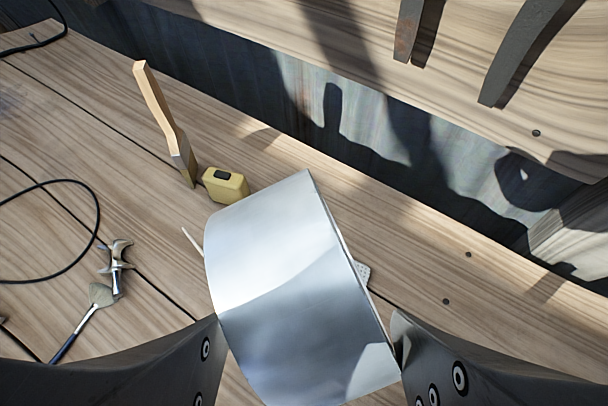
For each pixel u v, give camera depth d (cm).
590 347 41.5
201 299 46.8
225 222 14.2
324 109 67.2
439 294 45.6
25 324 46.1
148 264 49.7
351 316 11.4
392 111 56.9
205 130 62.4
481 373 7.0
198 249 48.5
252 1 45.9
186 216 53.5
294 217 12.8
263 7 45.6
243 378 41.7
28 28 82.2
